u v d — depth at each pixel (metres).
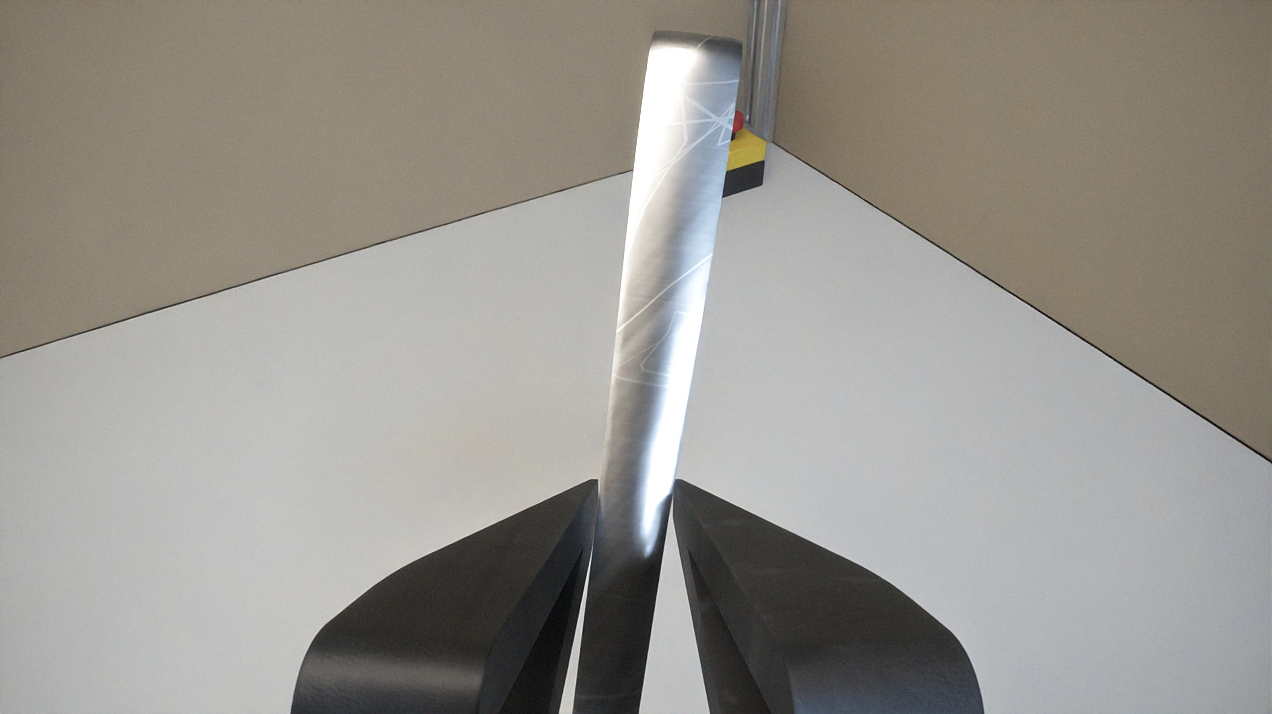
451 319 0.600
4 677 0.374
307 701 0.065
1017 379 0.511
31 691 0.367
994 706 0.340
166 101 0.537
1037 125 0.513
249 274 0.655
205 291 0.645
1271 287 0.408
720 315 0.585
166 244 0.603
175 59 0.523
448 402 0.523
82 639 0.390
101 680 0.371
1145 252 0.472
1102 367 0.515
